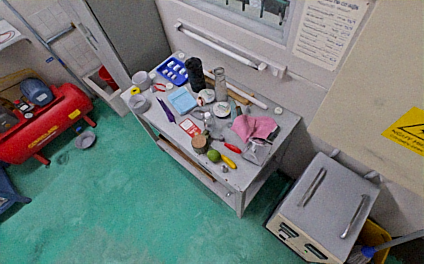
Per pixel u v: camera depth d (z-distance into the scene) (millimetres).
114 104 2159
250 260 1566
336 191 1073
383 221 1359
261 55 1036
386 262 1488
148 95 1353
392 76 533
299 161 1539
